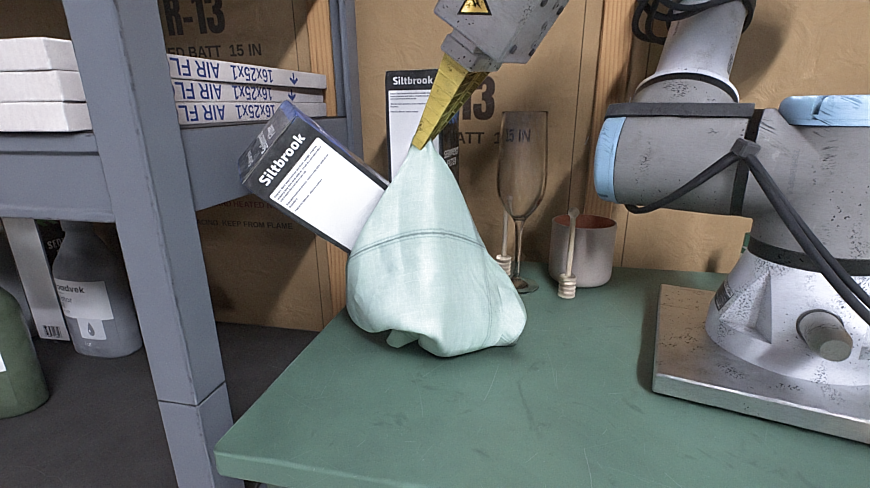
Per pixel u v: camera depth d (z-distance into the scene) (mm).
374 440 316
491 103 630
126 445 524
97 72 281
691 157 366
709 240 624
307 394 367
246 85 478
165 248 313
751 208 360
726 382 340
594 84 597
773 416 322
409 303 349
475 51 305
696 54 409
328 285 782
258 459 301
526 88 614
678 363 365
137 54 283
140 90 286
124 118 287
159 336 339
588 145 622
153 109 297
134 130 288
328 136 353
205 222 793
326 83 667
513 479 281
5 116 303
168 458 504
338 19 621
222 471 311
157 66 298
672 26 447
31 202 333
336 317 500
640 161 389
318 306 799
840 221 320
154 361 348
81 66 282
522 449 306
